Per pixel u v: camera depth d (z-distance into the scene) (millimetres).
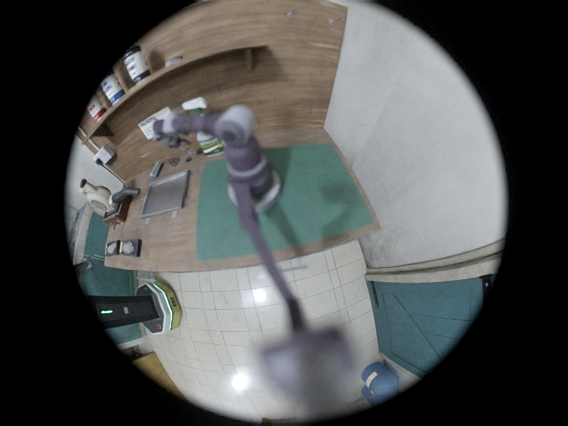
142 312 413
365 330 766
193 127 202
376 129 689
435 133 307
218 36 169
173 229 380
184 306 827
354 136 776
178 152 551
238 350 683
